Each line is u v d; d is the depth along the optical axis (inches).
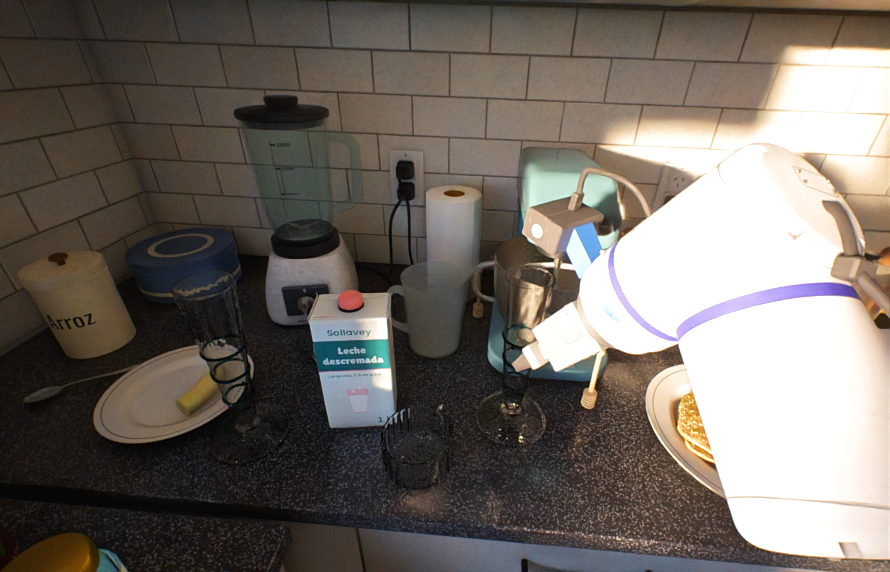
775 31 28.10
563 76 30.41
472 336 29.87
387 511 18.41
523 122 32.22
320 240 28.80
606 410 24.04
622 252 12.67
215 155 35.40
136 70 32.40
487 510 18.59
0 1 25.88
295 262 28.32
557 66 30.11
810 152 31.80
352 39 30.21
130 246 36.43
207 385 23.09
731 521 18.49
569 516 18.46
